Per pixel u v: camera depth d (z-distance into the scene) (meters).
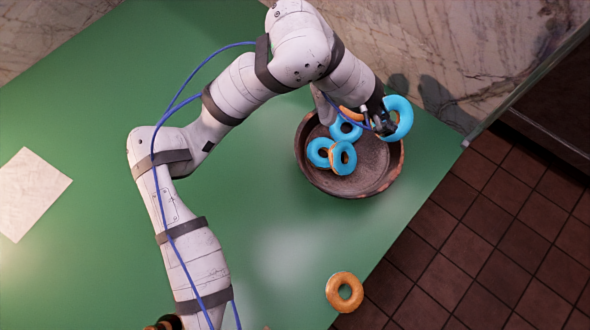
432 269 1.569
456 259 1.584
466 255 1.590
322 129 0.922
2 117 1.030
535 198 1.690
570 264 1.566
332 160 0.827
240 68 0.414
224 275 0.505
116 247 0.870
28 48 1.065
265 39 0.393
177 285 0.482
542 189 1.709
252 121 1.007
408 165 0.943
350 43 1.021
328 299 0.787
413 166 0.942
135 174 0.520
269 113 1.017
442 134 0.978
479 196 1.700
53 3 1.039
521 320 1.479
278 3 0.384
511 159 1.775
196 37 1.138
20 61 1.070
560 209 1.666
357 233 0.872
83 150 0.981
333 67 0.435
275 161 0.955
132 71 1.088
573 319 1.477
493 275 1.553
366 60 1.027
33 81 1.080
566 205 1.675
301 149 0.875
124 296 0.824
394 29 0.859
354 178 0.875
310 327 0.790
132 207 0.911
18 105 1.045
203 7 1.190
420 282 1.548
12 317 0.810
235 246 0.865
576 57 1.251
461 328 1.472
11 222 0.900
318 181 0.858
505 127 1.848
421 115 1.004
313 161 0.851
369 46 0.972
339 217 0.890
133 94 1.053
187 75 1.077
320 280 0.830
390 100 0.651
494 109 0.819
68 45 1.135
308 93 1.042
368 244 0.861
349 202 0.905
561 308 1.495
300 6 0.379
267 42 0.390
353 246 0.860
